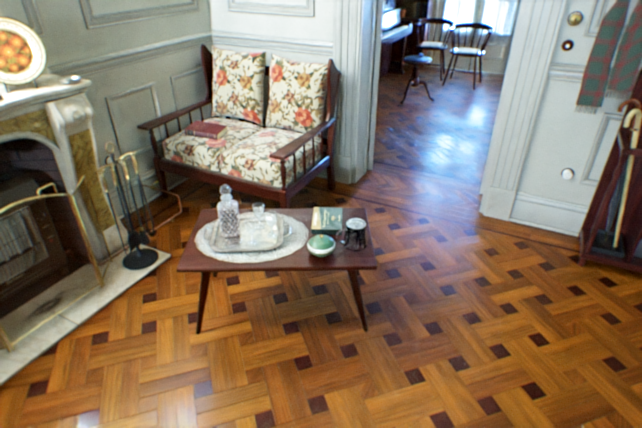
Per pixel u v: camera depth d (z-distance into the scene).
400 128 4.639
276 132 3.180
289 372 1.974
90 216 2.565
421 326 2.214
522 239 2.875
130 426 1.751
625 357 2.047
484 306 2.339
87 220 2.538
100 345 2.107
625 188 2.367
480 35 5.942
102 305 2.315
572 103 2.578
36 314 2.257
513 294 2.419
